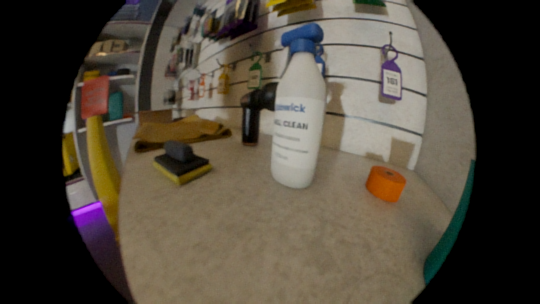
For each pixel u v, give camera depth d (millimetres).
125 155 1069
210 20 363
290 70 124
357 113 296
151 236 57
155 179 129
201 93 612
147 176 130
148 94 1199
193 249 62
